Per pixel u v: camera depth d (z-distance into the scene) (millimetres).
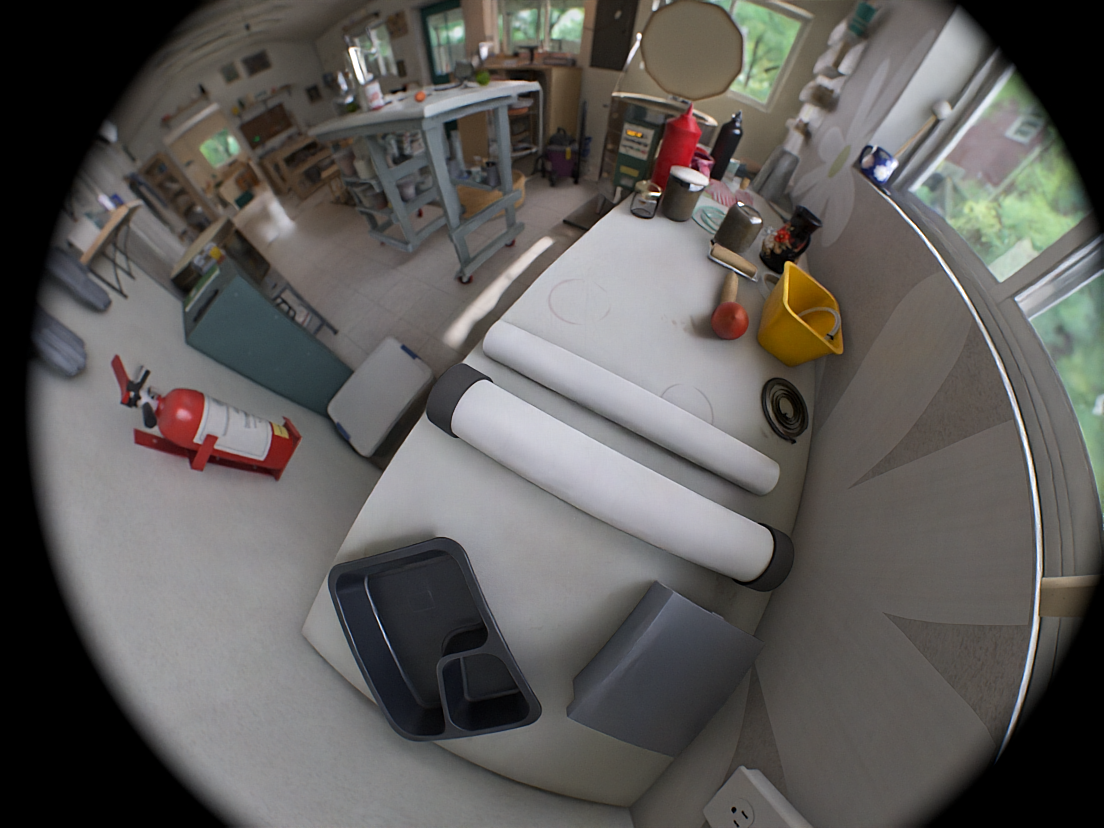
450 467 269
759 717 125
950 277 119
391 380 1092
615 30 969
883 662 72
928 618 61
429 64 1569
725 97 1184
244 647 85
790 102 939
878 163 262
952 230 157
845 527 194
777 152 544
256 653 91
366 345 1305
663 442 270
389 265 1559
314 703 96
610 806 109
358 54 335
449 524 247
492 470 273
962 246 141
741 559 196
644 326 360
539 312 353
